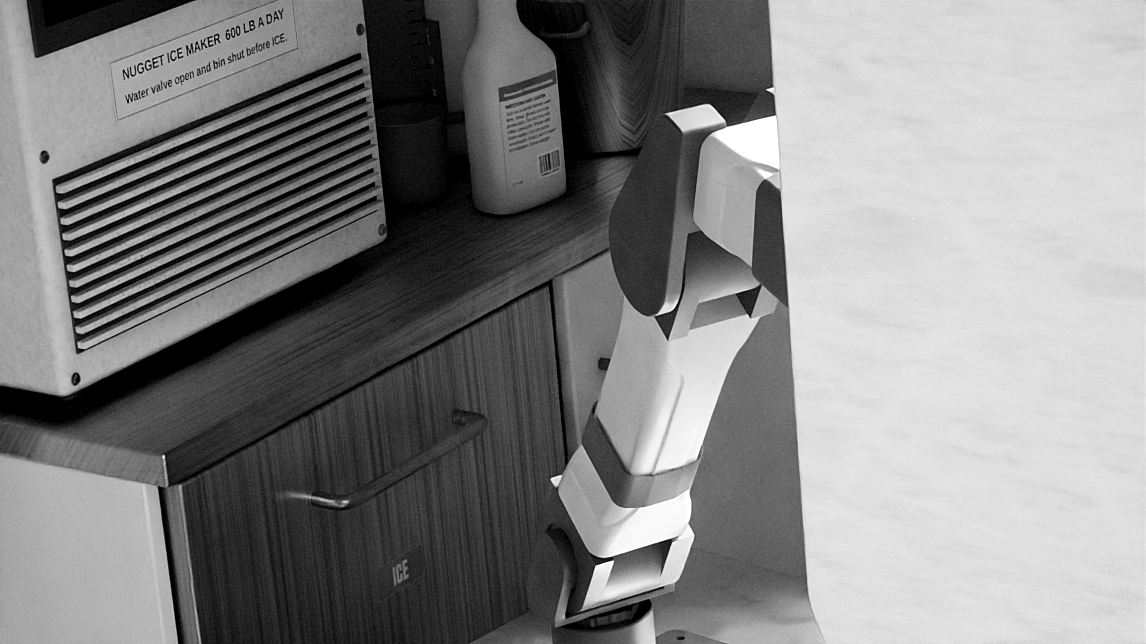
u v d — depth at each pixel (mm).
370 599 2871
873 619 1076
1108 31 957
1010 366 1013
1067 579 1025
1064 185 982
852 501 1067
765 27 3488
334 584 2825
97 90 2695
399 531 2896
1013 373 1013
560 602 1825
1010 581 1038
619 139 3310
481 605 3016
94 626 2725
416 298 2928
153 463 2617
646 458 1731
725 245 1571
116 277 2726
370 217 3021
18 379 2731
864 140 1020
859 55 1012
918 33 997
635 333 1689
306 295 2968
